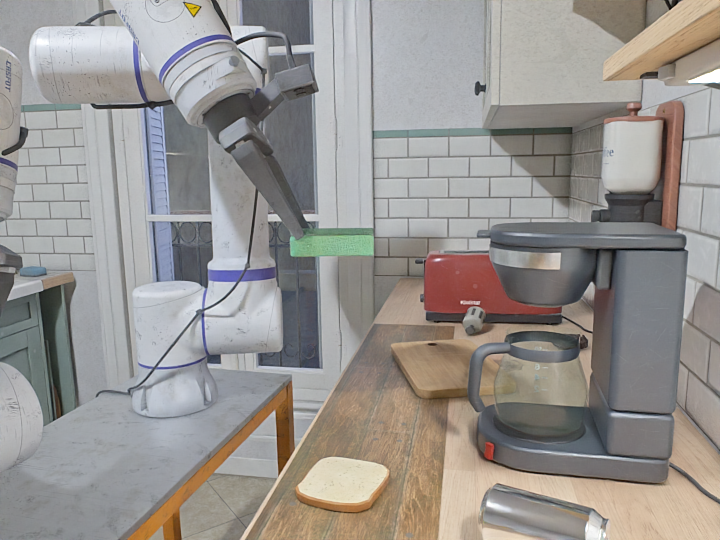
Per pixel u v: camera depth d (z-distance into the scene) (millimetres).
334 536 662
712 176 879
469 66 2107
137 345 1336
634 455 752
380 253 2281
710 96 894
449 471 803
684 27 412
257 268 1318
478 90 1642
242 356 2483
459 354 1248
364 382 1144
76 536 883
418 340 1419
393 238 2263
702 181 918
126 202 2475
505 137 2124
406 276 2280
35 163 2486
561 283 757
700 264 921
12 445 801
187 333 1306
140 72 755
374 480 757
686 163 987
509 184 2150
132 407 1359
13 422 799
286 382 1544
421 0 2098
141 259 2509
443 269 1555
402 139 2192
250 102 672
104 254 2486
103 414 1336
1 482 1042
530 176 2133
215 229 1329
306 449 871
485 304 1549
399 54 2144
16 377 833
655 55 511
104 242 2475
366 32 2129
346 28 2156
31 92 2436
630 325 725
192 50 636
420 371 1147
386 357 1294
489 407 922
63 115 2425
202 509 2298
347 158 2237
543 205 2140
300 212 718
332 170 2294
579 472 771
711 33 427
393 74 2160
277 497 743
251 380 1542
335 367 2432
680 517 686
